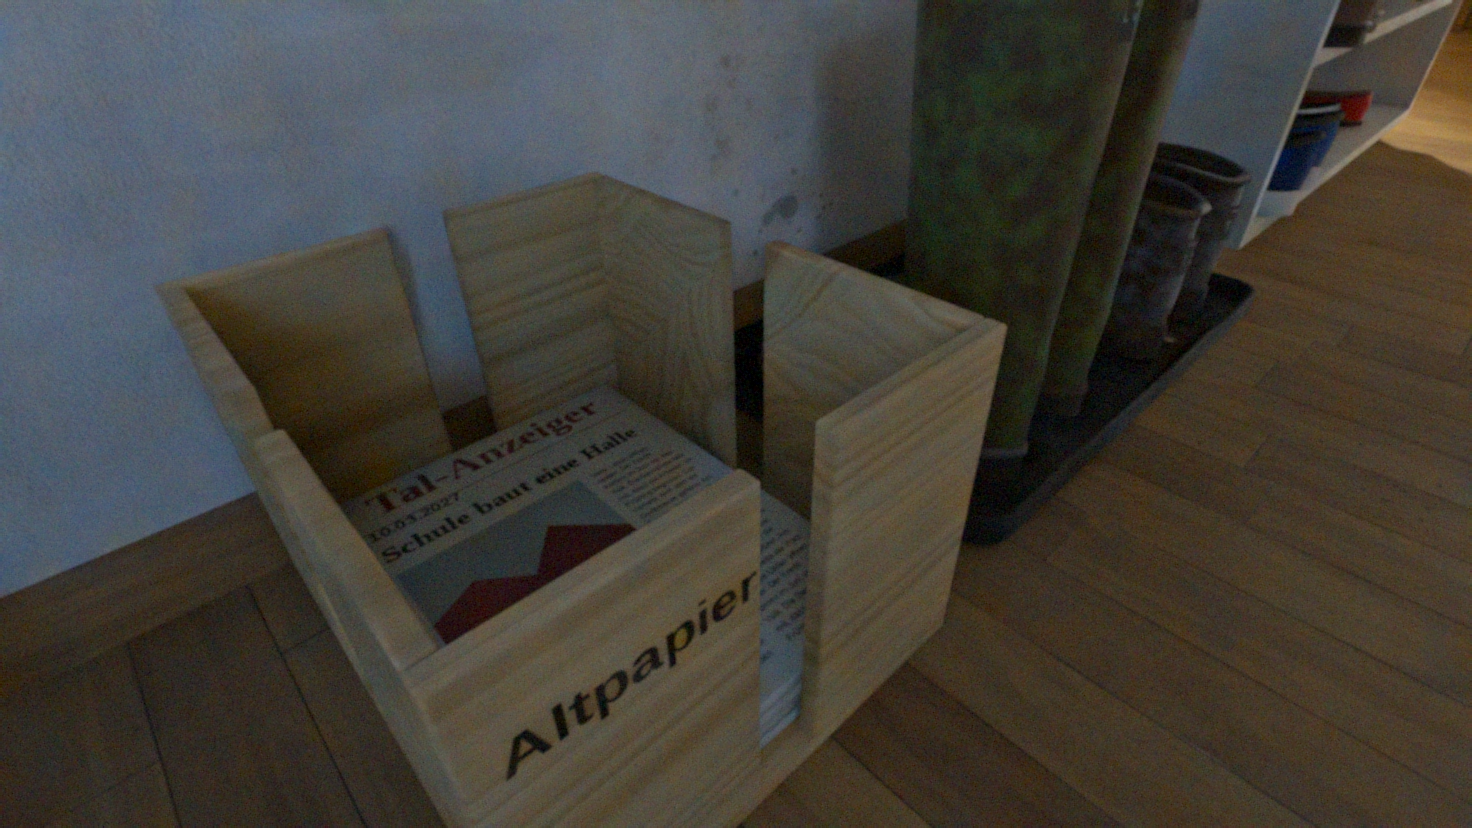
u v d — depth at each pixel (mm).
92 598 450
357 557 230
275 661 459
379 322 484
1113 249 557
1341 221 1046
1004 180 444
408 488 522
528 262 542
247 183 428
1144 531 542
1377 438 629
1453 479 584
